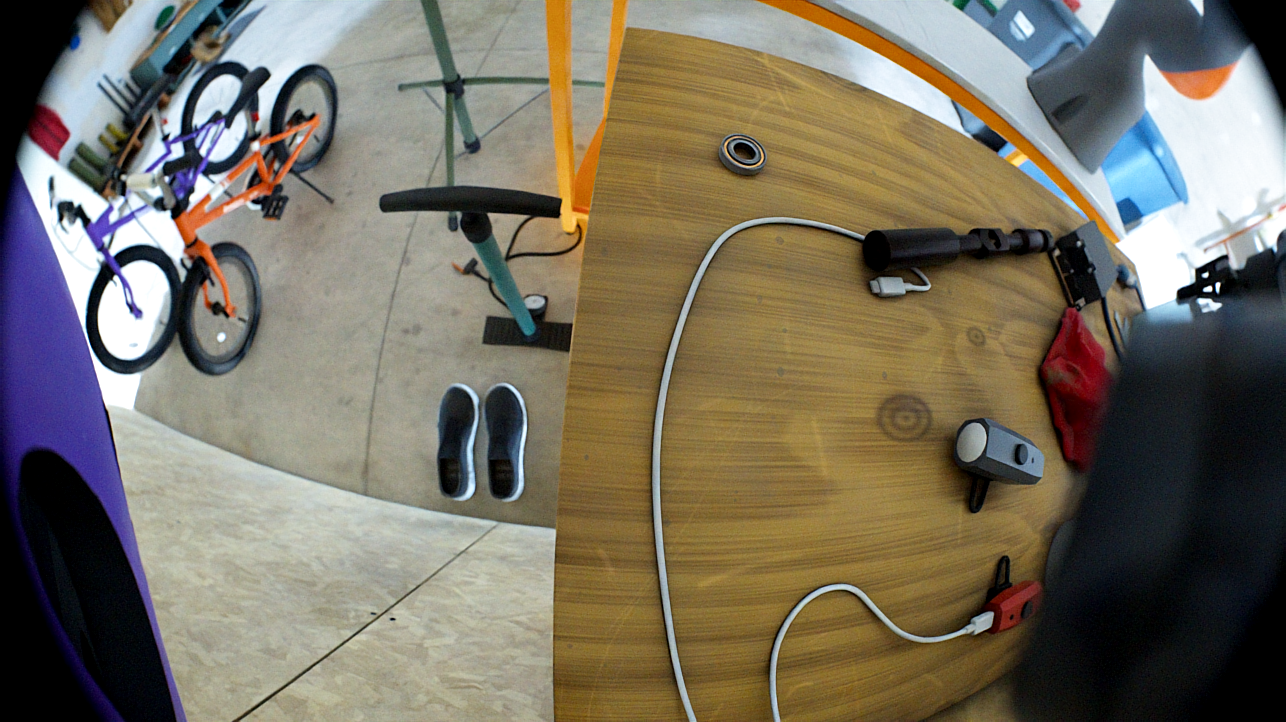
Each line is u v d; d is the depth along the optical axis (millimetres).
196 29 960
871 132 273
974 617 193
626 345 201
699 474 192
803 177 246
